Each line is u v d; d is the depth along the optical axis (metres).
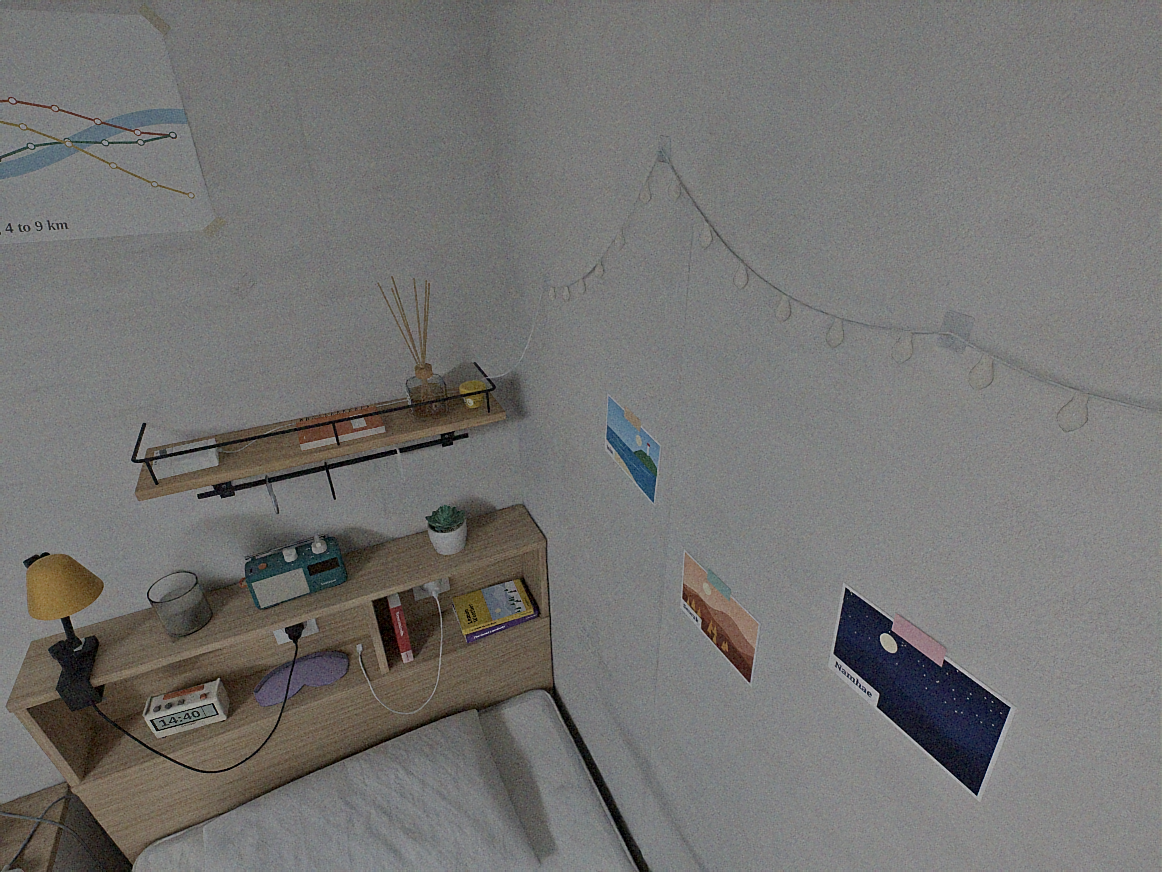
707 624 0.761
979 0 0.328
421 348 1.056
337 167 0.968
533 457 1.288
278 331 1.043
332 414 1.135
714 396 0.637
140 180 0.869
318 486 1.206
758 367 0.562
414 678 1.359
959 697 0.442
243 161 0.912
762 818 0.750
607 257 0.781
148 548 1.118
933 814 0.493
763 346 0.549
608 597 1.068
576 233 0.847
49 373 0.930
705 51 0.529
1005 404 0.365
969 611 0.420
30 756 1.208
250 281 0.989
